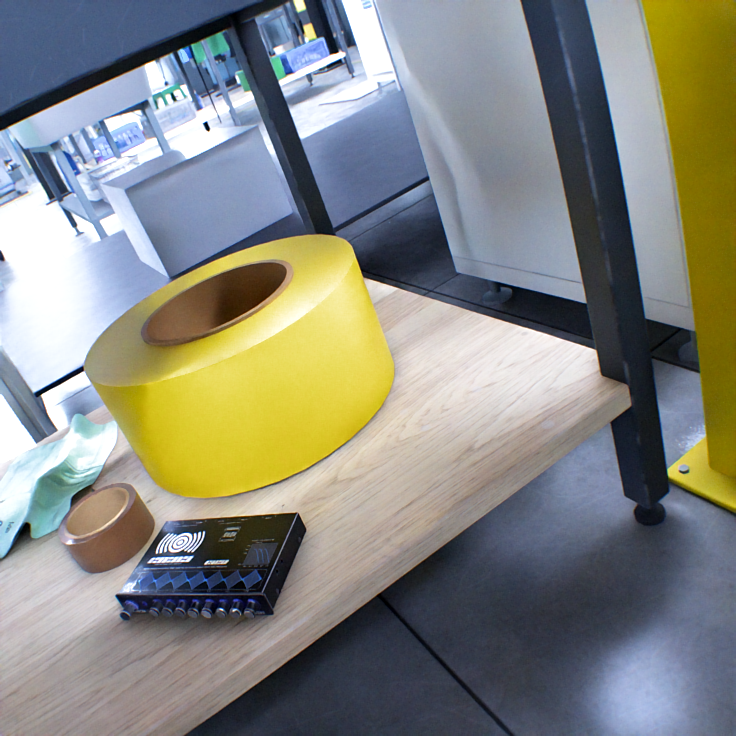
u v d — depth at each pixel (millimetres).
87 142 4999
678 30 567
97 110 2842
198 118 5436
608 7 802
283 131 1150
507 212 1199
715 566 735
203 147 1659
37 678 661
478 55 1053
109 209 3064
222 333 775
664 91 619
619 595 755
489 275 1350
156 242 1618
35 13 383
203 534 718
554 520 884
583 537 843
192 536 722
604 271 652
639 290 674
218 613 625
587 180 609
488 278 1359
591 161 597
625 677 671
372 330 841
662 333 1135
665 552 779
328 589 622
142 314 949
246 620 628
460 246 1385
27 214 6248
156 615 660
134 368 784
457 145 1220
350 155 2078
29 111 976
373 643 825
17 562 856
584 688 679
